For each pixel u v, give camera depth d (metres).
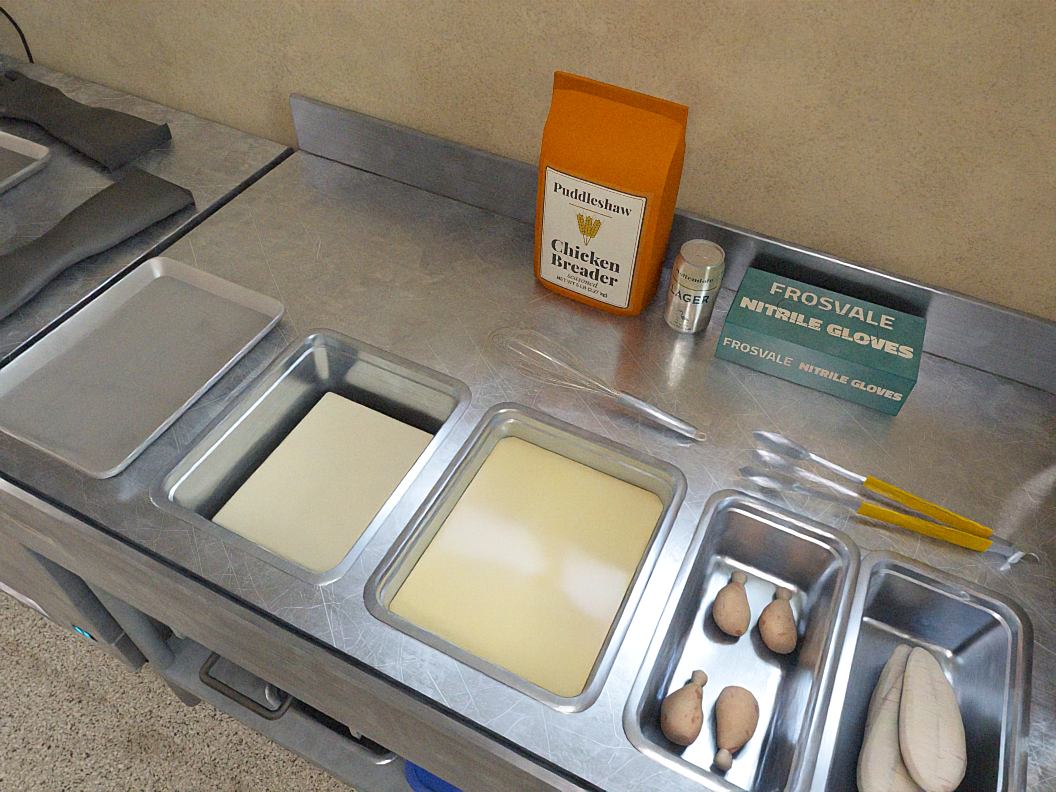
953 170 0.936
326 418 1.052
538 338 1.062
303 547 0.919
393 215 1.239
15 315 1.057
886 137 0.945
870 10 0.862
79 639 1.679
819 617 0.844
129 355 1.013
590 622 0.831
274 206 1.244
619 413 0.976
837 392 1.001
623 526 0.913
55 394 0.964
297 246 1.178
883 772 0.739
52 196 1.242
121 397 0.965
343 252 1.172
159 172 1.297
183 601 0.865
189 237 1.184
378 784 1.323
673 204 1.006
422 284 1.129
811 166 1.011
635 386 1.008
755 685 0.849
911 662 0.803
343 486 0.979
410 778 1.133
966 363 1.052
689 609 0.894
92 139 1.307
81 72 1.554
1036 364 1.007
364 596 0.795
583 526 0.911
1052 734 0.729
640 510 0.929
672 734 0.785
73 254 1.111
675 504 0.884
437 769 0.858
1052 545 0.867
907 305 1.034
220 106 1.438
